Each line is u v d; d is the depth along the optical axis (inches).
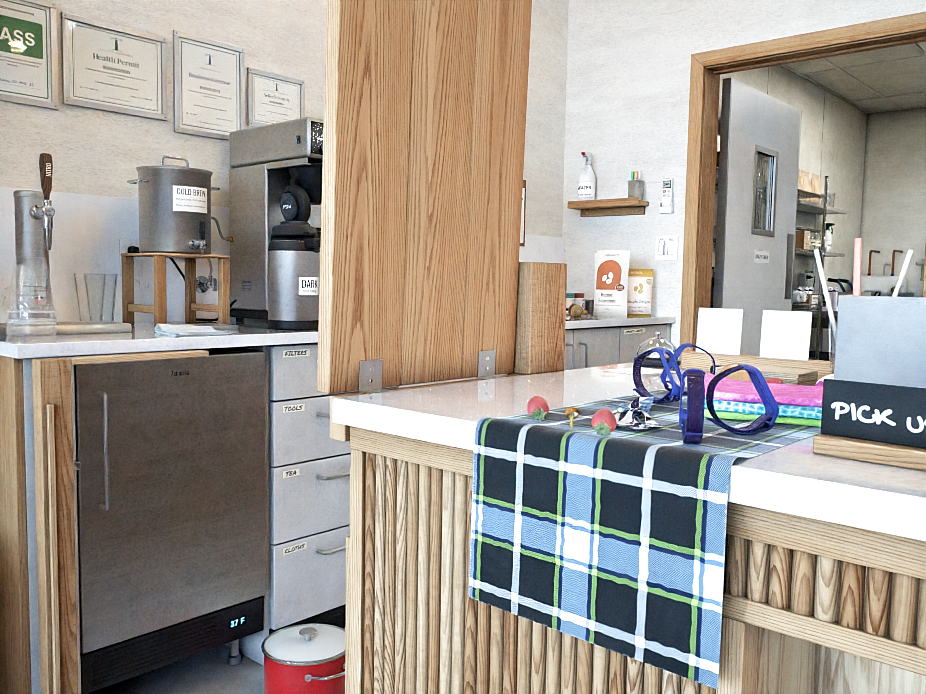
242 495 84.10
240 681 85.11
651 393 43.39
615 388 45.43
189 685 84.08
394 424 36.92
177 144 102.83
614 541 29.25
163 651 79.10
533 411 33.82
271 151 99.98
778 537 26.60
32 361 66.21
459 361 48.34
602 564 29.63
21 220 82.16
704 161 146.03
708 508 26.79
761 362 52.98
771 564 27.01
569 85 163.31
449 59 45.13
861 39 126.63
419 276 45.12
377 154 41.95
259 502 85.72
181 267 103.86
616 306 144.73
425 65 43.82
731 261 155.25
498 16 47.78
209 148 106.16
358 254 41.69
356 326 42.08
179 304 104.00
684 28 146.53
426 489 37.58
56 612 67.08
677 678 29.61
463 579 36.42
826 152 278.52
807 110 262.75
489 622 35.58
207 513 81.19
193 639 81.52
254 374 84.18
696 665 27.32
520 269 51.84
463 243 47.54
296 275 89.54
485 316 49.70
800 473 25.53
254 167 102.51
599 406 38.45
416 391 42.69
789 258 177.11
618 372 53.41
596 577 29.83
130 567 75.56
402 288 44.25
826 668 33.73
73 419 70.75
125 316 94.35
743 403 35.04
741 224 157.49
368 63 40.89
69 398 67.15
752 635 28.15
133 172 98.85
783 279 175.48
